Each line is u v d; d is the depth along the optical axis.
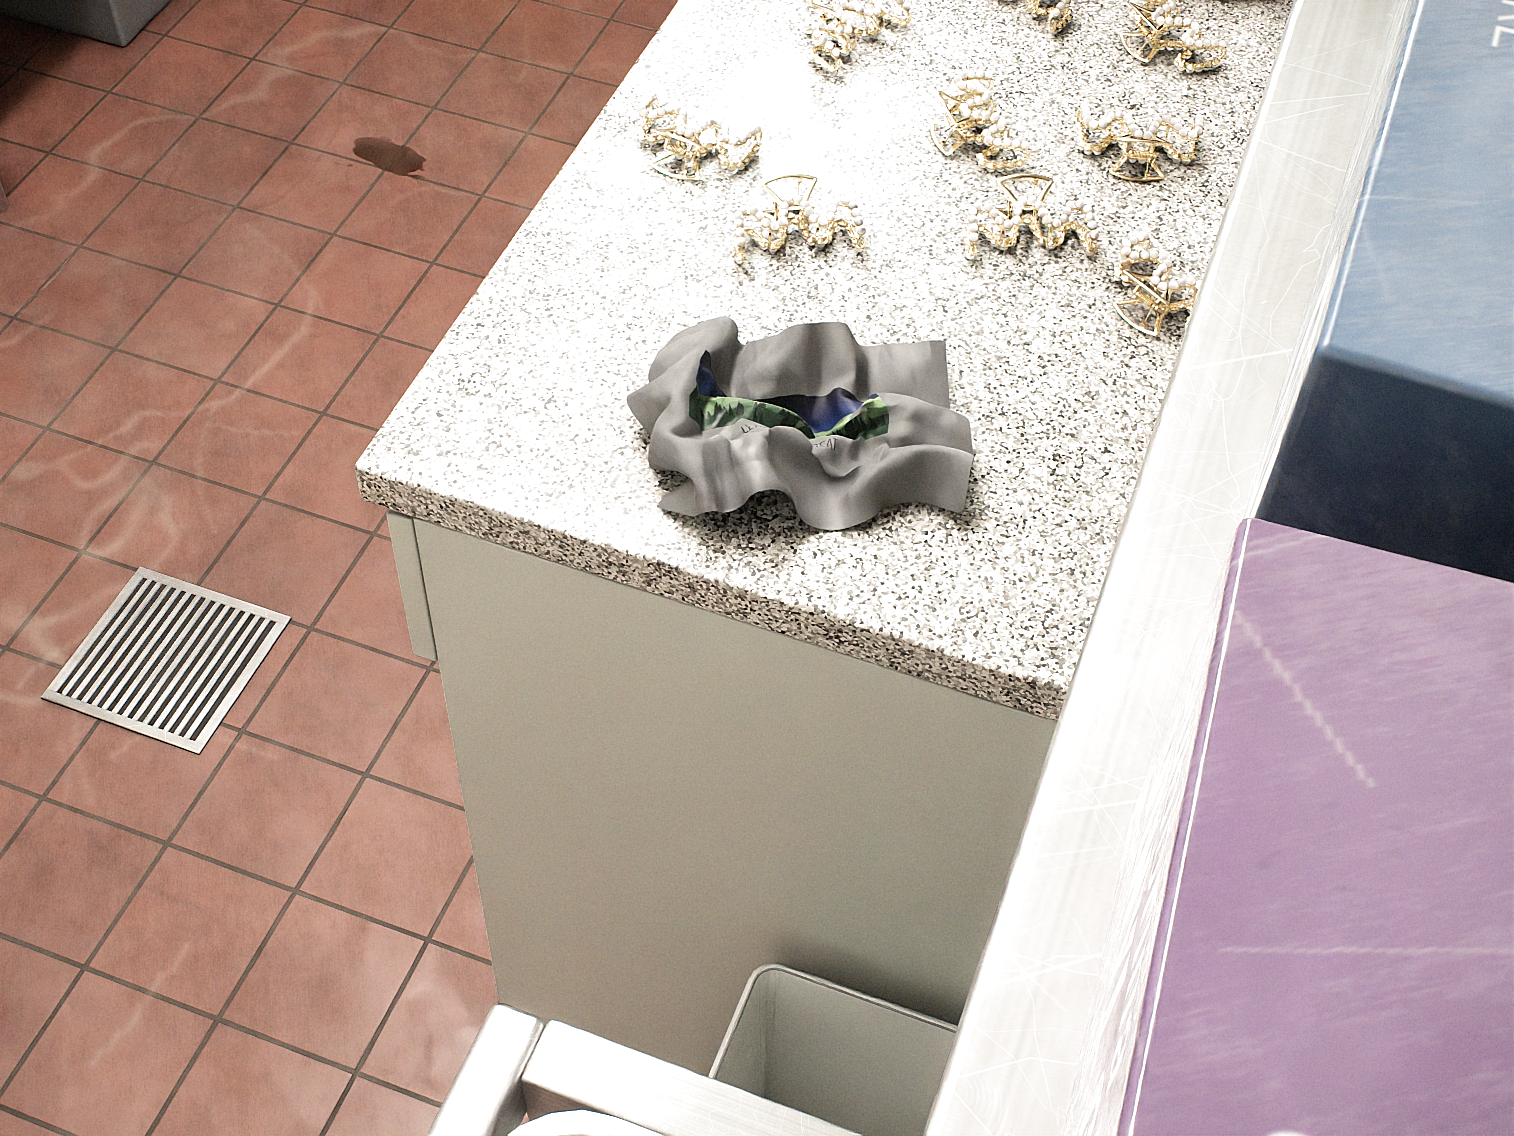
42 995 1.821
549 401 1.111
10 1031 1.796
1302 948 0.160
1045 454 1.096
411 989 1.836
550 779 1.267
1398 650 0.181
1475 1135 0.150
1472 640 0.182
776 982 1.307
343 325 2.426
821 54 1.337
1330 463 0.220
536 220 1.214
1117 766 0.245
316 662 2.083
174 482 2.246
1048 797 0.242
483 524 1.069
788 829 1.201
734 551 1.041
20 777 1.977
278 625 2.109
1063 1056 0.219
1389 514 0.222
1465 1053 0.155
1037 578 1.036
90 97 2.710
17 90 2.715
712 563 1.035
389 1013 1.820
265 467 2.265
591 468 1.078
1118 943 0.203
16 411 2.311
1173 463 0.280
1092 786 0.243
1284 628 0.182
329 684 2.065
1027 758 1.047
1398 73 0.241
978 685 1.013
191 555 2.175
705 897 1.313
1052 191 1.248
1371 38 0.351
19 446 2.275
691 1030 1.493
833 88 1.312
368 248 2.521
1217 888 0.164
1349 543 0.190
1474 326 0.211
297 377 2.363
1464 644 0.182
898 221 1.224
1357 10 0.356
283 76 2.755
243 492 2.239
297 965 1.849
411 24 2.846
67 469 2.253
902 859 1.178
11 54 2.768
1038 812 0.241
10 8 2.807
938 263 1.199
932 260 1.201
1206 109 1.310
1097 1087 0.181
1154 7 1.378
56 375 2.353
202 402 2.331
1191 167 1.269
